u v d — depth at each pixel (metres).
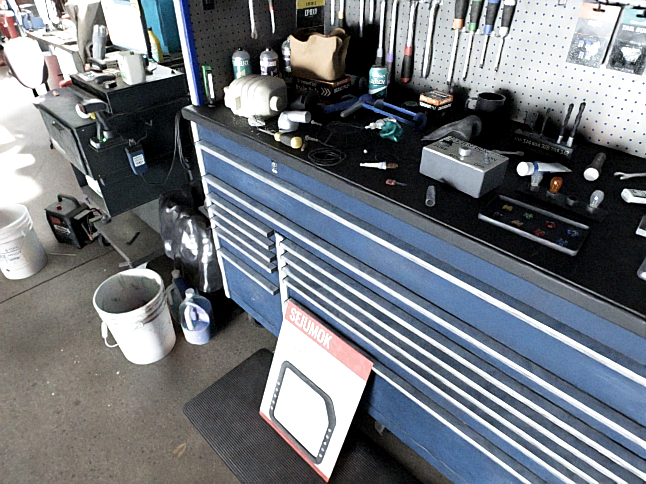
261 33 1.491
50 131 2.085
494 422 1.024
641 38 0.956
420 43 1.426
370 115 1.350
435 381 1.123
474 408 1.056
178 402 1.766
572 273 0.722
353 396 1.358
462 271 0.904
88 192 2.308
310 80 1.435
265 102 1.263
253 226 1.442
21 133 4.257
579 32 1.039
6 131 4.316
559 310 0.773
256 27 1.465
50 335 2.060
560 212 0.881
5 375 1.863
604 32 1.000
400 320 1.088
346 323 1.295
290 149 1.141
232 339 2.045
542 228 0.826
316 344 1.443
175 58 2.816
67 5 3.112
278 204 1.319
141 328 1.775
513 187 0.968
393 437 1.638
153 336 1.843
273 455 1.575
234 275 1.845
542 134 1.211
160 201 2.069
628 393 0.741
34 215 2.965
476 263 0.866
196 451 1.594
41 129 4.333
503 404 0.950
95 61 2.079
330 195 1.112
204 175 1.566
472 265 0.876
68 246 2.661
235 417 1.703
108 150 1.903
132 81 1.882
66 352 1.975
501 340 0.909
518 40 1.198
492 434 1.071
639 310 0.647
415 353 1.135
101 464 1.546
